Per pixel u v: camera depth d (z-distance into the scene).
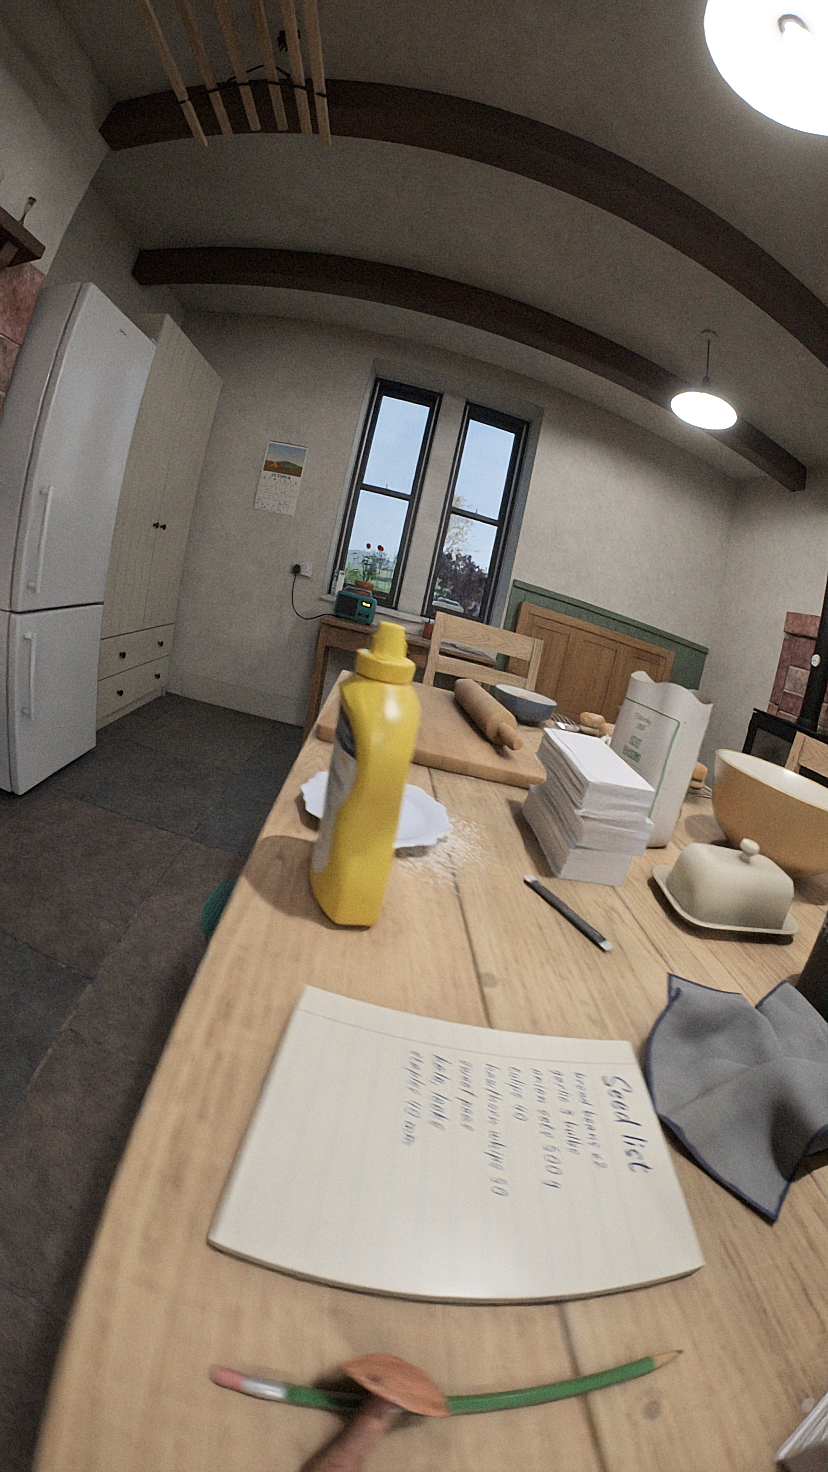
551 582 3.136
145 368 1.522
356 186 1.337
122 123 0.681
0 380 0.919
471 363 2.789
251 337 2.611
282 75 0.719
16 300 0.818
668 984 0.297
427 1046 0.211
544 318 2.024
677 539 3.147
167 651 2.830
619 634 3.161
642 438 2.975
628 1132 0.165
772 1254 0.081
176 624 2.964
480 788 0.633
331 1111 0.161
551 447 2.949
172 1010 0.882
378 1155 0.145
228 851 1.598
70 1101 0.540
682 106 0.579
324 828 0.319
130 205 1.297
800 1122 0.133
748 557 2.945
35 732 1.368
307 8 0.348
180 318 2.469
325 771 0.554
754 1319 0.052
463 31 0.539
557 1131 0.167
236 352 2.624
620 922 0.379
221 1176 0.120
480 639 1.624
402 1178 0.136
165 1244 0.082
